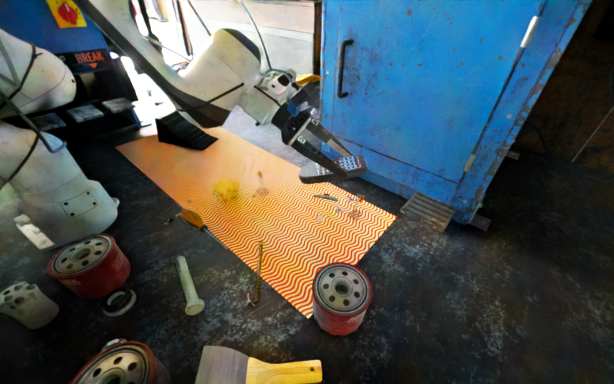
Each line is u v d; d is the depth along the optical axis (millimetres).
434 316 481
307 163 887
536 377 408
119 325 456
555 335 459
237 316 473
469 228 661
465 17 444
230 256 577
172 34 2192
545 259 589
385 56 563
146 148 940
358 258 578
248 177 812
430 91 537
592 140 872
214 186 710
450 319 477
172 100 422
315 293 423
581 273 562
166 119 928
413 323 470
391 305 496
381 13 527
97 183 641
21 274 530
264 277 535
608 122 829
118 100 903
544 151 970
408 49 526
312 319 472
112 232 624
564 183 827
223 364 401
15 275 528
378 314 481
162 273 539
